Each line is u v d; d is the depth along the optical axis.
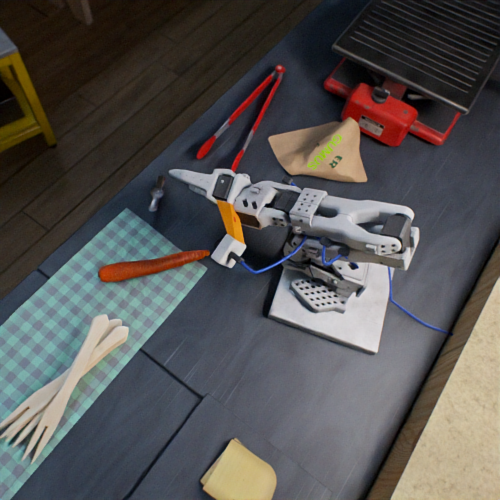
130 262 0.675
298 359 0.653
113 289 0.678
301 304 0.672
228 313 0.676
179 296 0.681
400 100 0.862
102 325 0.610
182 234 0.731
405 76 0.775
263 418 0.613
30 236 1.677
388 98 0.800
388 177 0.816
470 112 0.905
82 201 1.767
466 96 0.764
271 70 0.917
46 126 1.758
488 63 0.805
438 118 0.848
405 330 0.686
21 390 0.604
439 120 0.845
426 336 0.684
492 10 0.872
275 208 0.567
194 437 0.587
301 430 0.610
